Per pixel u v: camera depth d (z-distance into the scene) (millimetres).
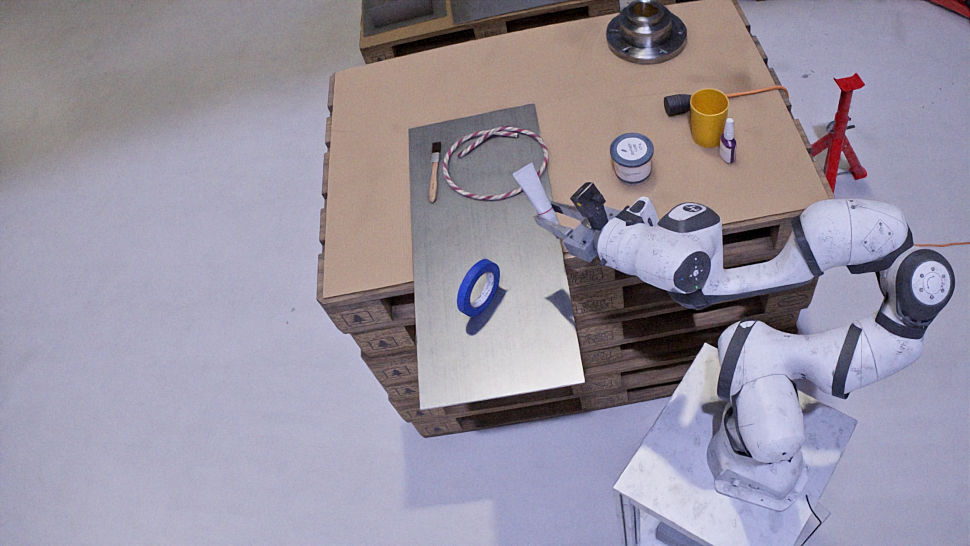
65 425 2697
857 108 2796
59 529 2445
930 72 2833
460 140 1849
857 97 2828
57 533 2436
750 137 1708
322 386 2580
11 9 5013
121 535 2393
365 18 3445
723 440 1358
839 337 1141
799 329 2348
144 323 2894
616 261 1216
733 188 1639
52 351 2921
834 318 2341
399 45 3514
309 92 3456
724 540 1398
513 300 1585
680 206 1218
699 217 1180
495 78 1975
